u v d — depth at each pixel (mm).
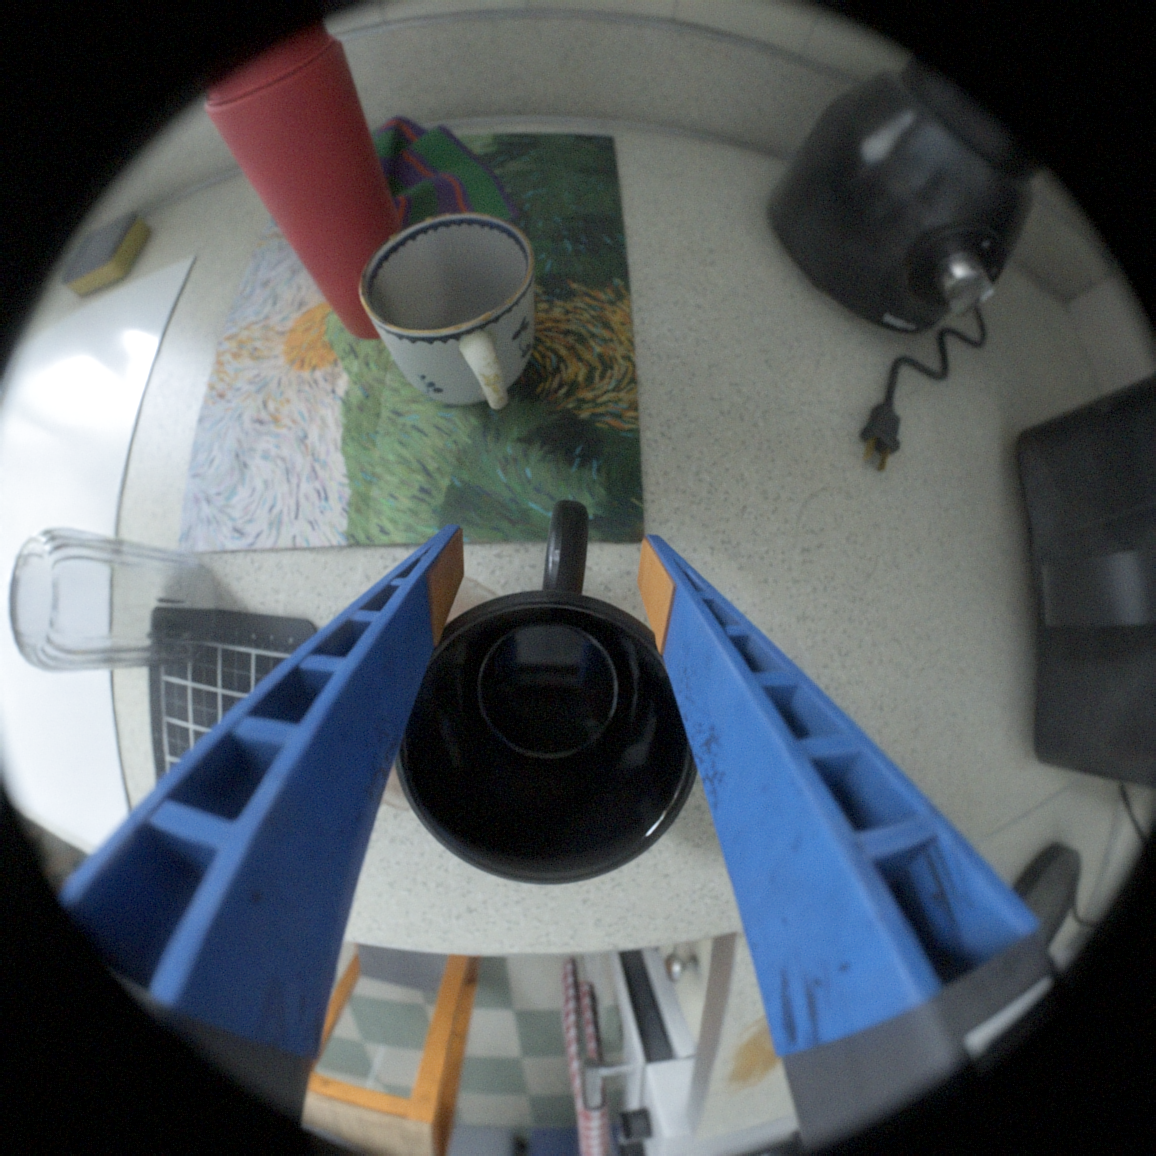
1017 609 237
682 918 197
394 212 146
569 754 192
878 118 119
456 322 201
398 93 193
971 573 234
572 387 216
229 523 193
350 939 178
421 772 105
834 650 218
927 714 221
